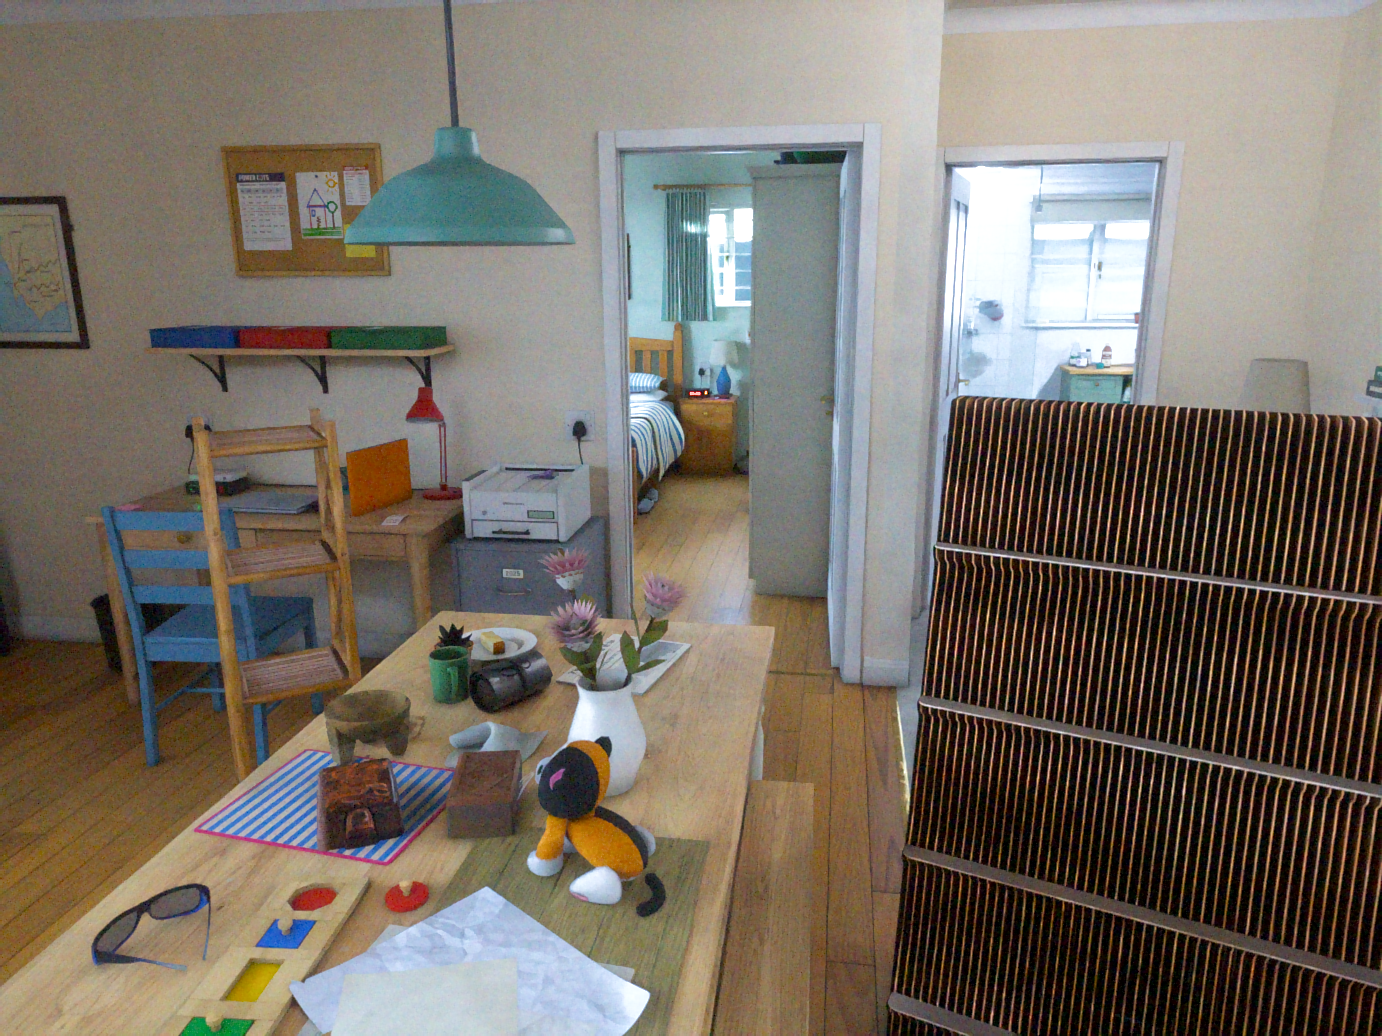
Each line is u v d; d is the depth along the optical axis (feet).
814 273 14.988
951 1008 6.846
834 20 10.997
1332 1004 5.704
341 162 12.175
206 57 12.166
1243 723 6.249
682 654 7.326
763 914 5.993
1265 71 12.760
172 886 4.634
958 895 6.935
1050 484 6.558
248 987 3.954
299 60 12.002
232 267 12.792
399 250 12.400
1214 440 6.052
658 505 22.608
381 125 12.046
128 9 12.128
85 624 14.458
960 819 6.663
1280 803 6.018
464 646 6.938
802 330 15.226
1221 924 5.998
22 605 14.595
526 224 4.503
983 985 6.856
